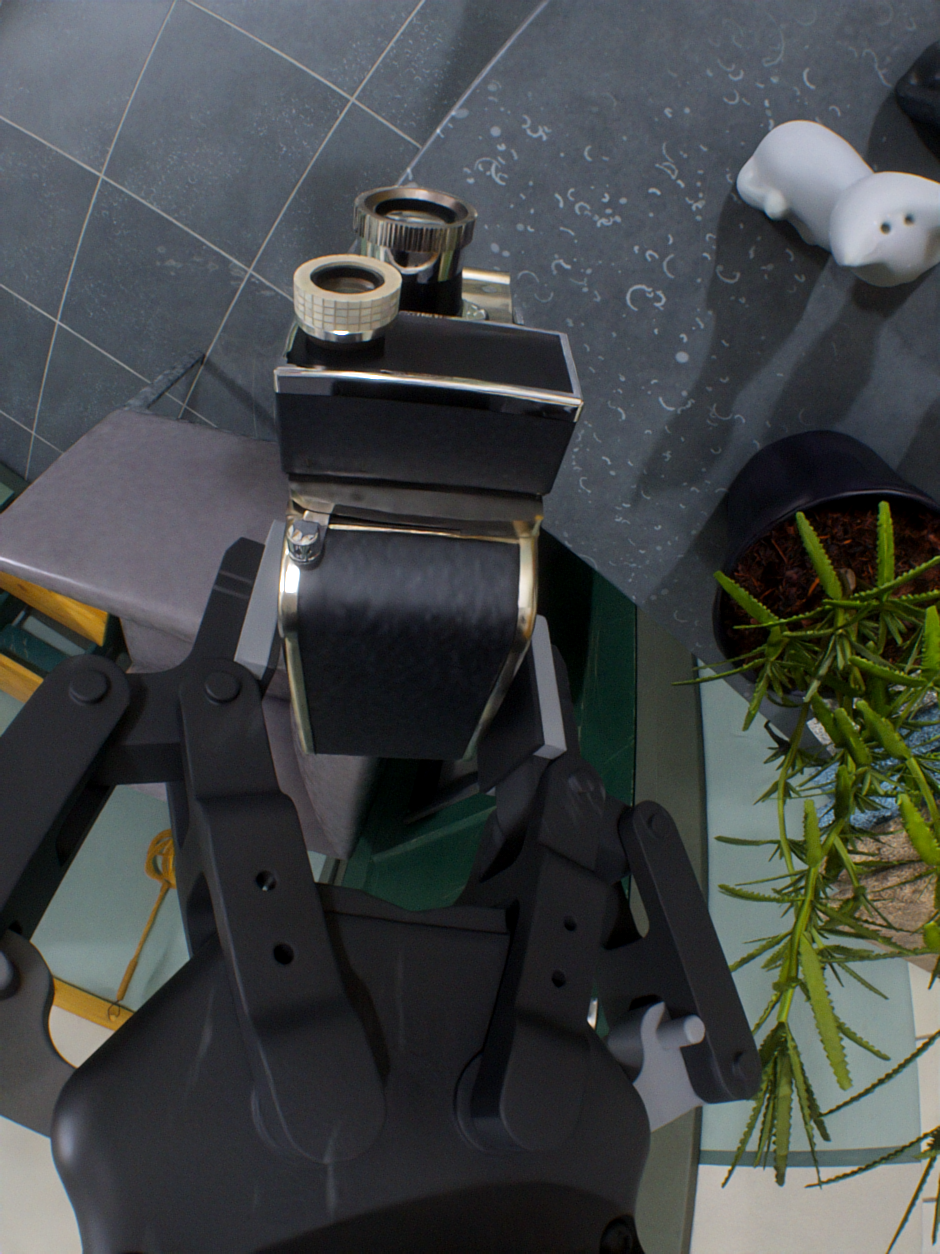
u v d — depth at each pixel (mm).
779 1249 345
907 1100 352
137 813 1898
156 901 1759
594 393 269
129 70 773
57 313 1185
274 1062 55
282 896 69
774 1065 136
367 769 971
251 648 95
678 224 205
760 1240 362
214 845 68
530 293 240
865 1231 307
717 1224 400
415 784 1404
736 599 204
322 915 70
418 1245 54
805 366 235
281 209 979
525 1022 71
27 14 667
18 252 1067
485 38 713
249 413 1340
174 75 785
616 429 281
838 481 206
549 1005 76
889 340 215
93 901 1677
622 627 1092
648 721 900
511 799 119
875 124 155
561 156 195
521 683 126
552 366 86
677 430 274
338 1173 56
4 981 51
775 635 176
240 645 94
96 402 1368
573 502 317
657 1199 446
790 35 140
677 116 174
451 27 705
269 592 104
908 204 107
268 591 104
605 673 1059
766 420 259
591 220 212
